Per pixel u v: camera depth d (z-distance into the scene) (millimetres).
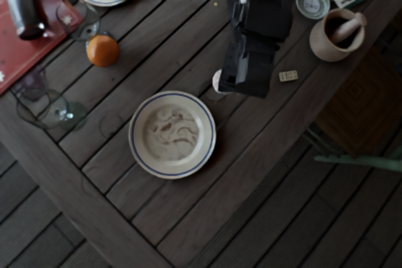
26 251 1260
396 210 1477
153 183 717
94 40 719
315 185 1474
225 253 1349
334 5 901
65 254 1275
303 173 1485
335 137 1103
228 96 794
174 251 680
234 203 723
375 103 1148
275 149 769
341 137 1103
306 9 876
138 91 774
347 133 1106
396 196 1497
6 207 1300
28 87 745
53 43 777
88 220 678
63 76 764
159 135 745
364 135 1110
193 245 688
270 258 1361
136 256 668
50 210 1318
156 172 706
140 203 702
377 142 1115
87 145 724
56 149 713
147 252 673
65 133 727
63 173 700
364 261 1396
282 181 1466
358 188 1493
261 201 1429
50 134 722
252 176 745
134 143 720
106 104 756
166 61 803
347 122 1116
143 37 814
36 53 765
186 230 695
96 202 691
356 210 1459
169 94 760
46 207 1321
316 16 868
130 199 702
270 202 1432
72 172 703
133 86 776
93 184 707
